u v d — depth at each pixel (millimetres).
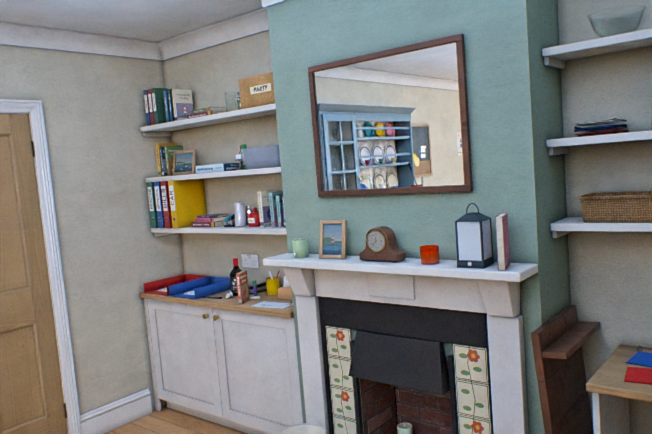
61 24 3354
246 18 3474
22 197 3376
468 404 2496
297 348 3113
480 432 2476
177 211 3811
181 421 3825
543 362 2172
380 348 2708
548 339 2231
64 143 3568
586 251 2483
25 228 3387
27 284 3404
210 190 3955
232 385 3512
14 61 3346
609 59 2342
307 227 2968
